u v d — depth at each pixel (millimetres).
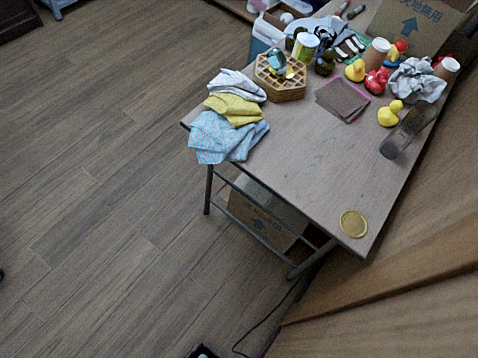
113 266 1394
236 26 2358
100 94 1853
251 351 1310
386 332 512
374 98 1067
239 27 2357
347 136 962
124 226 1491
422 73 1056
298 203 823
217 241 1525
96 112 1785
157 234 1497
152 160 1688
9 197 1469
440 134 1045
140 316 1312
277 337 1275
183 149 1750
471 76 1159
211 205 1612
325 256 1498
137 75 1969
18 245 1370
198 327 1326
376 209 849
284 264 1518
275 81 955
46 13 2140
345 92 1045
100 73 1934
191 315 1346
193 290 1398
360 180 888
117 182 1595
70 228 1445
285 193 831
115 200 1547
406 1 1079
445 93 1147
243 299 1411
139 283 1376
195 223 1553
